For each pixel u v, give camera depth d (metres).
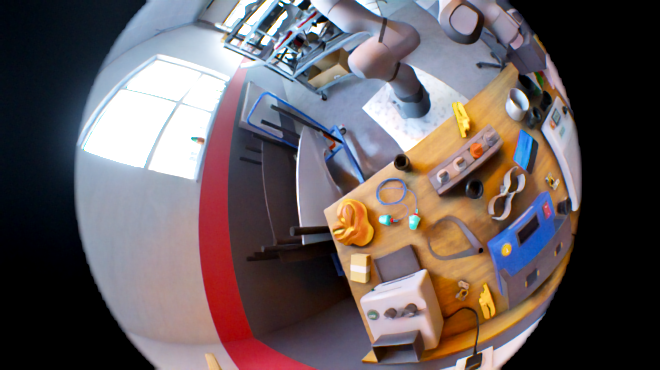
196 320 0.432
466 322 0.178
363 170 1.560
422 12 1.120
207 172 1.083
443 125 0.350
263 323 0.721
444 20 0.125
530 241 0.107
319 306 1.092
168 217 0.667
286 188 1.107
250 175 1.422
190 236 0.740
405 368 0.164
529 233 0.114
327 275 1.371
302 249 0.912
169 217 0.673
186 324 0.361
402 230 0.393
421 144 0.393
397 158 0.386
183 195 0.831
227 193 1.142
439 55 1.054
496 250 0.176
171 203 0.727
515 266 0.122
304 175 0.857
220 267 0.786
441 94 0.503
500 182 0.224
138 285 0.247
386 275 0.385
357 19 0.268
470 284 0.222
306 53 1.497
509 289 0.089
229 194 1.152
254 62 1.773
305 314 0.965
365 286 0.425
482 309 0.158
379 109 0.719
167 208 0.686
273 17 1.816
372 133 1.553
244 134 1.648
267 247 0.723
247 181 1.360
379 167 1.443
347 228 0.468
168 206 0.698
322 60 1.865
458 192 0.306
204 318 0.481
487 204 0.244
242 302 0.736
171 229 0.649
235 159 1.381
